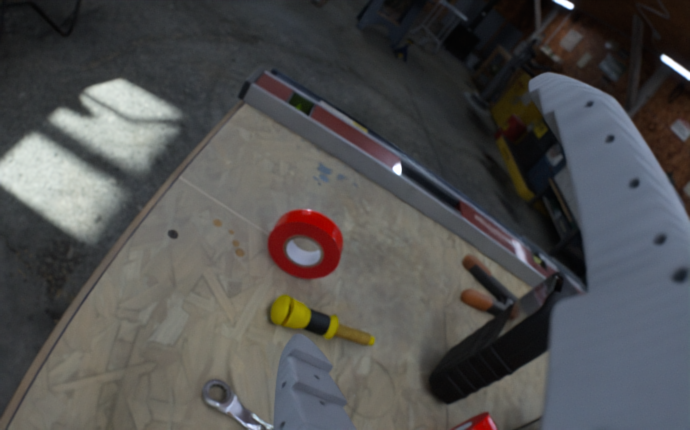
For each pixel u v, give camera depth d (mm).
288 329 361
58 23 1910
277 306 344
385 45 5326
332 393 82
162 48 2331
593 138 52
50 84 1602
